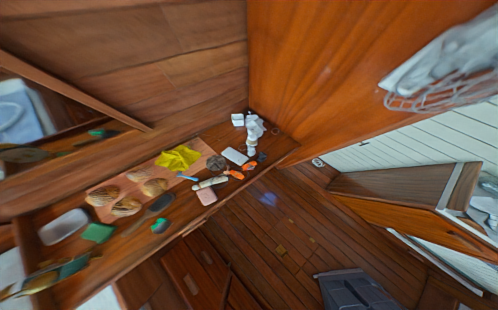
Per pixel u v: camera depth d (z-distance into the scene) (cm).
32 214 40.9
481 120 47.4
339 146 43.6
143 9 20.7
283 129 61.4
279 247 107.2
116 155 42.3
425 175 67.2
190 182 48.7
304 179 136.0
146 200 44.6
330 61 25.8
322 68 27.9
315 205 122.9
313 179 136.5
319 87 31.9
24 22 16.0
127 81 27.4
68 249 37.0
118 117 31.0
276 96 45.9
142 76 28.2
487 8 12.8
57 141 28.2
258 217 115.2
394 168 88.7
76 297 32.3
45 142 27.0
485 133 49.2
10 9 14.9
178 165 48.6
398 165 86.0
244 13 29.9
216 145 57.9
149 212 41.4
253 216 115.4
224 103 53.4
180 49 28.2
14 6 14.9
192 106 44.2
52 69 20.3
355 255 104.4
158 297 48.0
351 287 85.9
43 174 31.8
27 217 39.8
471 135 52.1
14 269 37.9
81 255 33.9
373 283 85.5
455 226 51.0
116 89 27.4
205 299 58.8
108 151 39.1
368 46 20.6
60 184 38.7
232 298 69.7
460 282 81.2
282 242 106.5
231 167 52.7
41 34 17.3
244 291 80.2
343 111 32.4
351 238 110.4
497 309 72.0
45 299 31.1
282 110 50.0
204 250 80.9
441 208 49.0
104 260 36.2
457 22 14.4
